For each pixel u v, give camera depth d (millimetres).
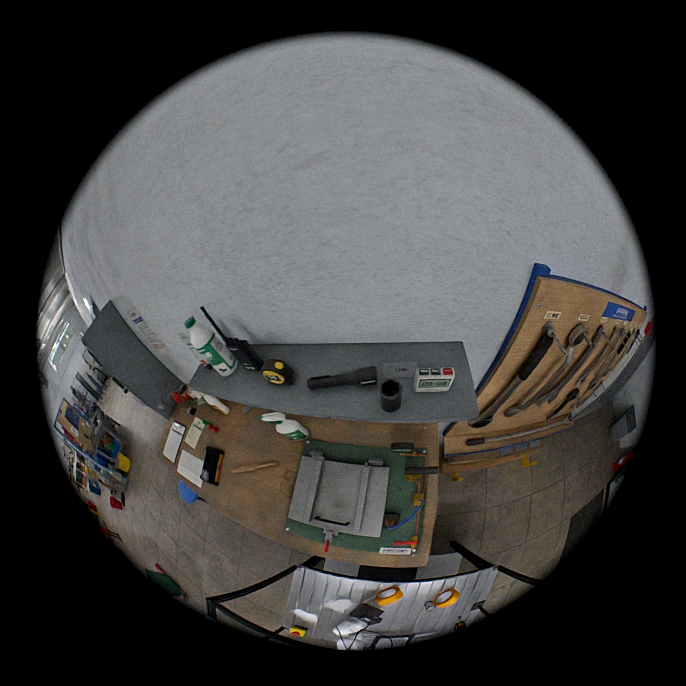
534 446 834
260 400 430
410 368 410
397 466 662
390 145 169
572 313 229
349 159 196
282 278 383
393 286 359
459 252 276
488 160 139
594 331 219
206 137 134
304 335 513
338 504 570
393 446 574
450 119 107
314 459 721
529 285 263
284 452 799
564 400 519
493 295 318
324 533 501
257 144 172
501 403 500
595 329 214
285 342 551
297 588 296
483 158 140
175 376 1204
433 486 572
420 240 279
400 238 284
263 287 408
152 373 975
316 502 585
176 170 172
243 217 281
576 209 96
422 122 126
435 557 557
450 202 217
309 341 529
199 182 211
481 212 211
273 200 256
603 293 143
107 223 193
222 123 120
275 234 308
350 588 301
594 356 274
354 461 714
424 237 273
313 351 507
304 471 688
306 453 772
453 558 503
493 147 116
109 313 576
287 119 140
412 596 210
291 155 194
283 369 417
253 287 411
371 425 826
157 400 987
